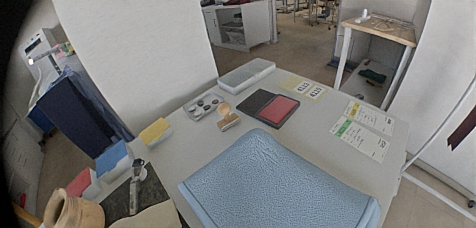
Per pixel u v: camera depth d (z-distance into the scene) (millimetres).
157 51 399
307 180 266
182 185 258
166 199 276
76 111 616
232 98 484
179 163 337
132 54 348
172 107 526
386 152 306
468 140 636
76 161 1418
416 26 919
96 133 757
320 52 2726
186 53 472
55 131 2009
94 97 769
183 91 531
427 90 763
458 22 411
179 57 461
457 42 473
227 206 246
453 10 398
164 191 288
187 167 329
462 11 358
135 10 295
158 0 323
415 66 752
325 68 2282
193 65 513
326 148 333
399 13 1365
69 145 1650
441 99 709
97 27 245
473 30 359
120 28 291
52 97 476
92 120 710
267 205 245
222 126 382
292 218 227
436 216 750
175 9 371
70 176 1254
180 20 401
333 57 2248
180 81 505
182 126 420
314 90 476
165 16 362
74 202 181
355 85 1561
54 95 483
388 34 803
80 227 166
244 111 425
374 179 269
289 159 301
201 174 274
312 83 505
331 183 260
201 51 508
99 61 287
